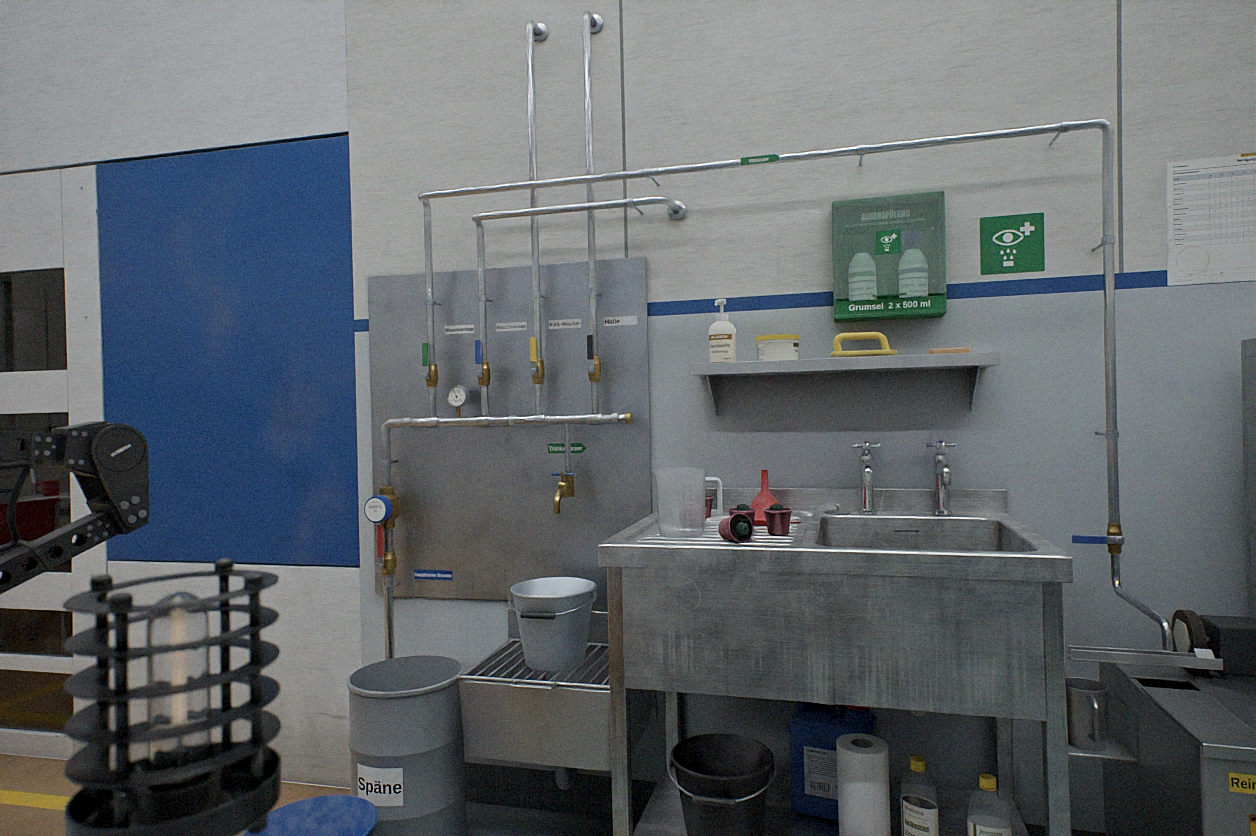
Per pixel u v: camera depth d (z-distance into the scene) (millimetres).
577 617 2048
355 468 2513
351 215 2506
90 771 476
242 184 2614
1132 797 1610
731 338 2078
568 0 2310
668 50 2234
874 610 1530
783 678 1576
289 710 2583
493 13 2373
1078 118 1966
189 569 2682
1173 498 1919
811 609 1561
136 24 2717
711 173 2205
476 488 2386
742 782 1681
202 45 2648
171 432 2697
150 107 2706
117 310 2751
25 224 2852
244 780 560
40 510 3566
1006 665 1470
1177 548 1918
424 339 2428
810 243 2136
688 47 2219
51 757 2839
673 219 2234
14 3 2852
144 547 2730
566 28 2313
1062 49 1974
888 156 2082
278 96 2574
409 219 2453
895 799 1975
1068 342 1975
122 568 2755
